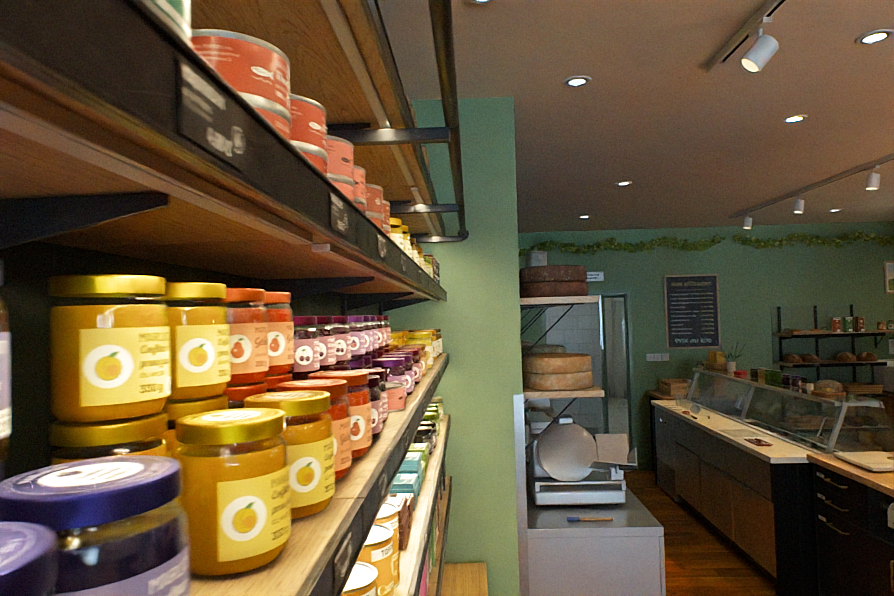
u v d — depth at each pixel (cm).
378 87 88.3
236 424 37.0
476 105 260.2
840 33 207.9
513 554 254.3
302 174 36.5
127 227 44.3
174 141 20.2
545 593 260.3
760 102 275.8
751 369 510.0
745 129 317.0
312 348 76.9
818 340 683.0
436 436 187.4
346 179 61.1
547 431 309.4
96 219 33.0
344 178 60.9
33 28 14.0
